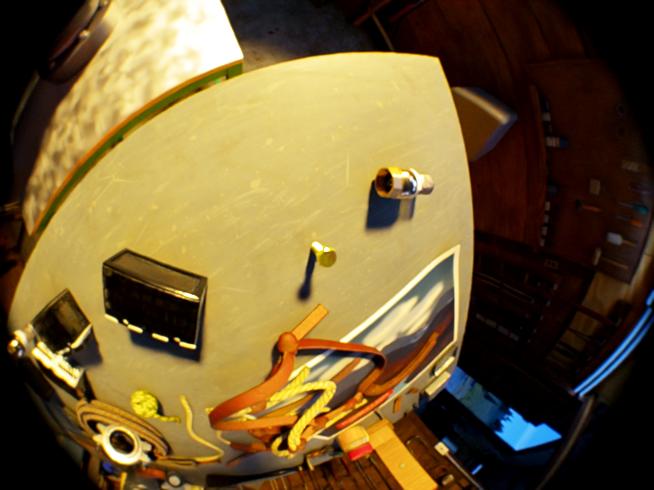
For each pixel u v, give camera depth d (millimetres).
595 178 314
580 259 513
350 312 236
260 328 193
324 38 872
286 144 158
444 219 267
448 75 866
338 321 233
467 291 378
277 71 133
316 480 857
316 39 859
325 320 224
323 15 800
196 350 168
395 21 834
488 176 1044
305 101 152
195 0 117
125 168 103
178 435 180
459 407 2977
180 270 141
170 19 117
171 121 111
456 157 249
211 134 130
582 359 434
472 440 2610
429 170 231
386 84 176
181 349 160
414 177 182
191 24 140
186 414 179
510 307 1164
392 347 301
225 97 125
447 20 566
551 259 735
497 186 1009
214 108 124
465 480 454
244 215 160
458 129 239
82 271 94
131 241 120
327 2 761
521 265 1025
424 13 633
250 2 598
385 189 202
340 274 215
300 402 239
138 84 144
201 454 213
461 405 3016
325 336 232
